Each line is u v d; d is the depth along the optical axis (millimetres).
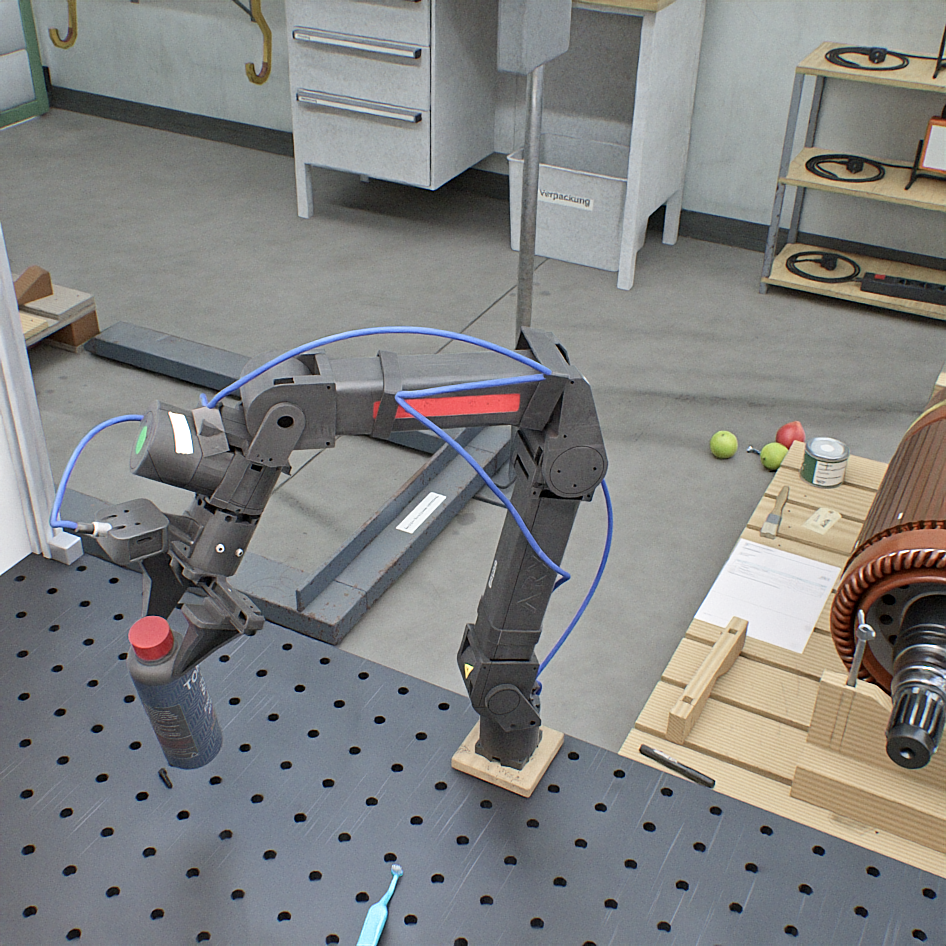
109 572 1518
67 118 5255
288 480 2975
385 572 2557
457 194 4599
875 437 3187
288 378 954
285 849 1169
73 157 4850
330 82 4027
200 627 979
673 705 2165
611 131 4159
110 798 1218
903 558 1948
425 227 4324
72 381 3354
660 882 1146
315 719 1313
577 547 2763
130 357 3383
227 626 996
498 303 3818
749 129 4006
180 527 998
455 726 1308
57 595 1479
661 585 2654
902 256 3978
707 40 3931
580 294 3884
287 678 1365
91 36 5083
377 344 3572
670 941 1093
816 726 1977
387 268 4024
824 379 3444
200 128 5052
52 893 1124
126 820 1195
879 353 3582
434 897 1127
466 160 4226
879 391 3392
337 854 1165
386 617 2547
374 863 1157
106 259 4038
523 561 1103
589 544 2774
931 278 3887
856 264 3953
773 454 3009
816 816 1962
